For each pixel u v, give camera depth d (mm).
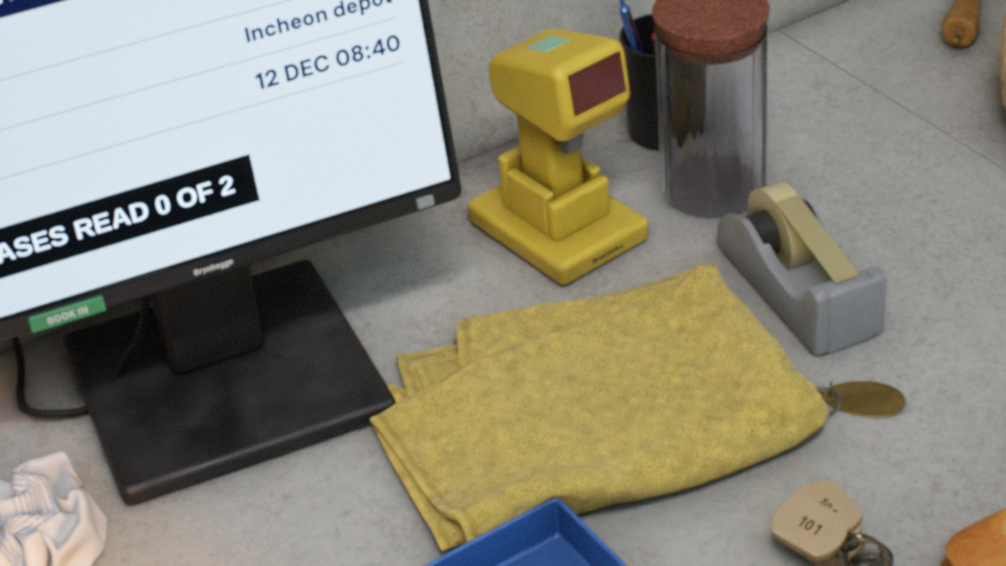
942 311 1242
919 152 1408
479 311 1298
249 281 1226
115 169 1099
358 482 1162
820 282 1250
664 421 1132
